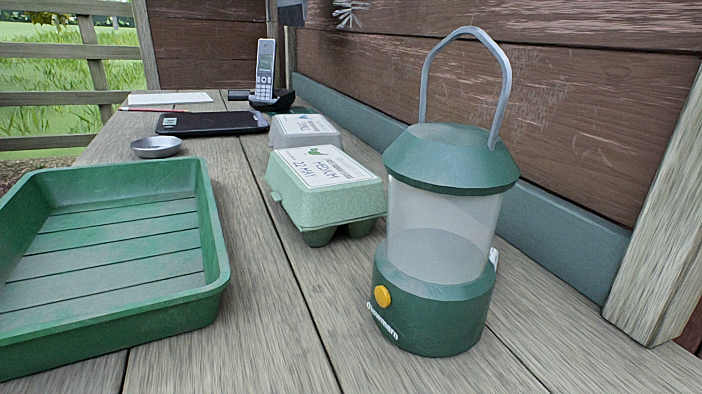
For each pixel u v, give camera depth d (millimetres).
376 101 719
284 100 968
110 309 232
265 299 311
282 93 982
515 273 361
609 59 306
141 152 597
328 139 540
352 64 808
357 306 308
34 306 288
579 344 281
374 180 382
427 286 242
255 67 1485
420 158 217
